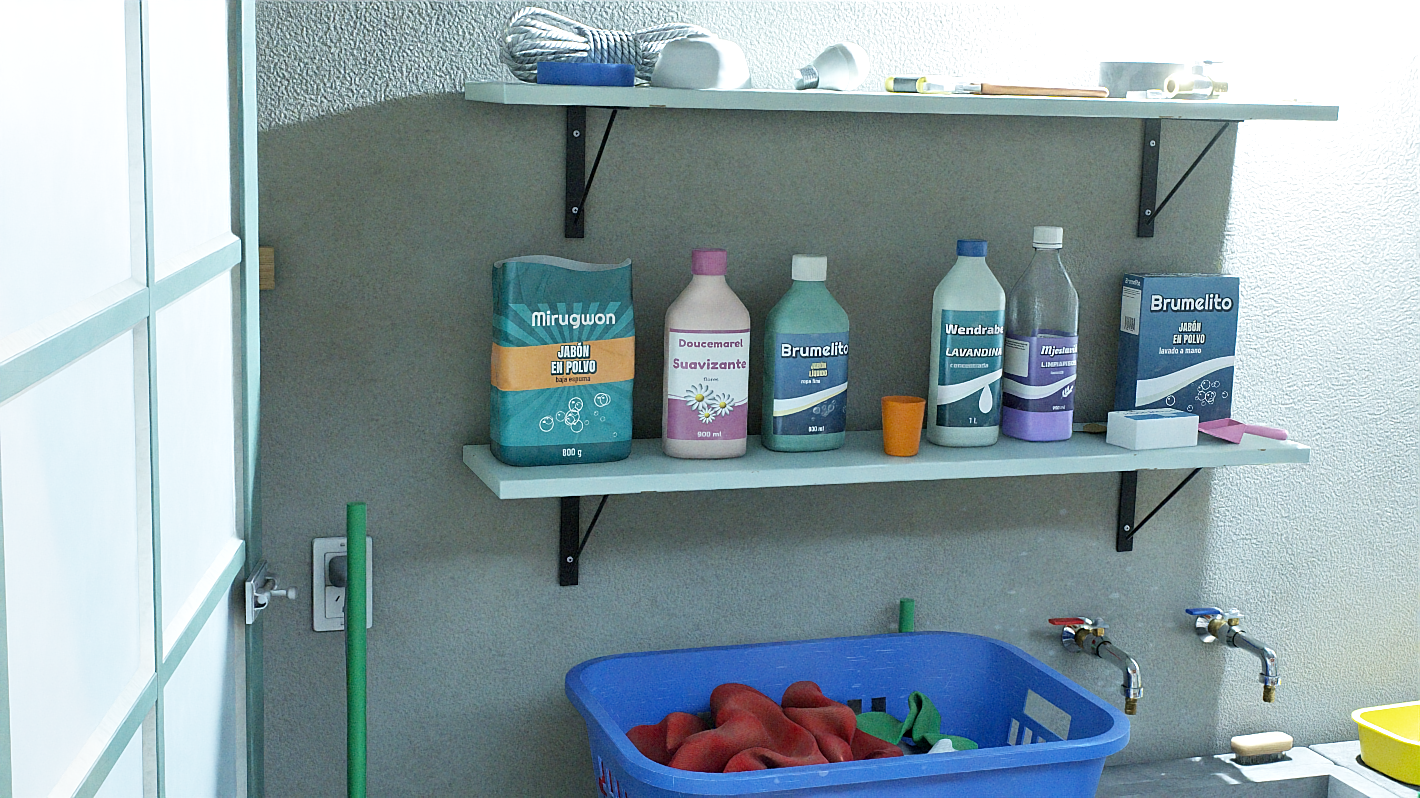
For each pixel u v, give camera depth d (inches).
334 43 87.50
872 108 87.33
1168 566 107.09
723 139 94.34
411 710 94.10
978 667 96.21
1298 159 105.33
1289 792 106.79
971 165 98.96
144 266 54.11
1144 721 108.33
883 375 99.36
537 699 96.16
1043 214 100.80
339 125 88.19
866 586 101.13
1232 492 107.64
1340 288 107.67
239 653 72.69
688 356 89.54
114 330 50.10
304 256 88.68
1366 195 107.17
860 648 95.63
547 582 95.28
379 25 88.02
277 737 92.14
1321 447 109.08
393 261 90.06
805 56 95.00
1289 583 109.96
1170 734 109.06
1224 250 104.78
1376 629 112.54
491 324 92.11
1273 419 107.70
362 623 82.85
